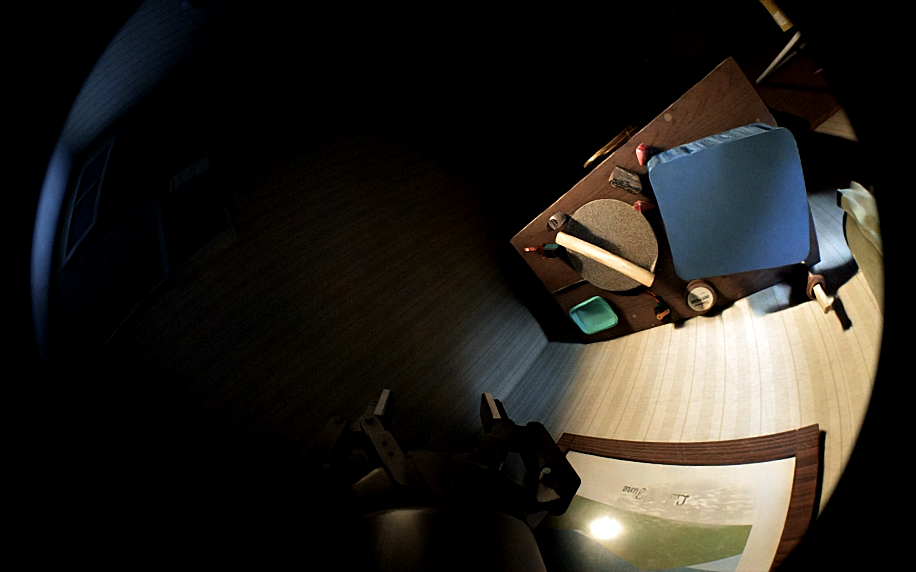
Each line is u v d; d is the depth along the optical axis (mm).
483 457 101
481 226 945
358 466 504
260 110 715
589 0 420
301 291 601
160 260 384
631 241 407
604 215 424
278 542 293
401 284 734
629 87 629
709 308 312
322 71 964
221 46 504
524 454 126
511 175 1160
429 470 94
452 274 818
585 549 156
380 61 1206
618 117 759
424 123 898
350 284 668
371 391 595
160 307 359
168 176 429
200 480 261
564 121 956
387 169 858
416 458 101
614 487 221
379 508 67
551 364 723
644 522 137
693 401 235
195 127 535
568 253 541
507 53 873
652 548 96
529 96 983
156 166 407
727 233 189
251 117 693
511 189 1114
